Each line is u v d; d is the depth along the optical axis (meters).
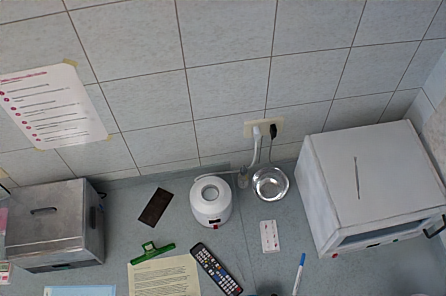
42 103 0.804
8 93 0.755
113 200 1.177
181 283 1.030
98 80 0.781
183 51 0.756
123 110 0.883
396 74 0.943
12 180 1.061
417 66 0.927
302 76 0.891
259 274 1.039
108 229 1.124
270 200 1.104
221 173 1.217
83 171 1.090
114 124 0.923
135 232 1.117
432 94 0.971
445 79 0.903
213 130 1.026
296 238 1.093
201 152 1.115
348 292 1.000
